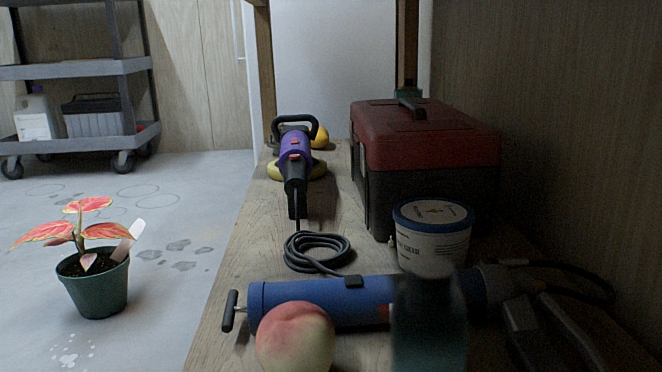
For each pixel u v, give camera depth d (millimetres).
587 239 667
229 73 2322
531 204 837
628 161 570
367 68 1768
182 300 1054
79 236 974
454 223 598
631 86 557
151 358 862
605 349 476
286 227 819
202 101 2360
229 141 2434
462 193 718
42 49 2237
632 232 568
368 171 736
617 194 594
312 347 414
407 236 622
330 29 1715
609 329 508
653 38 515
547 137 768
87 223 1525
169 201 1706
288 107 1801
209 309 579
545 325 521
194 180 1949
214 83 2334
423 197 696
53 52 2244
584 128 661
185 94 2344
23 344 911
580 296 538
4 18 2181
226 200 1694
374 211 729
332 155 1290
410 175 703
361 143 783
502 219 817
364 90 1795
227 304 527
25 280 1164
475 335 510
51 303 1056
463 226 600
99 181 1987
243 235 792
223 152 2406
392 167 697
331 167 1175
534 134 812
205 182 1916
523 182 865
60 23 2203
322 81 1776
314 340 418
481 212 731
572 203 702
